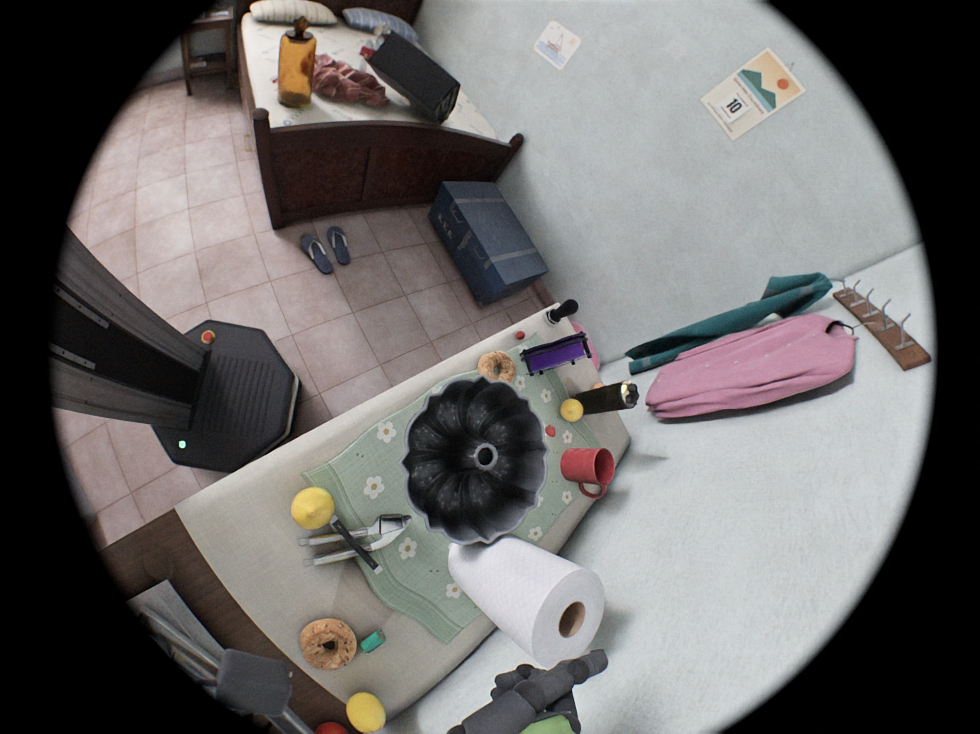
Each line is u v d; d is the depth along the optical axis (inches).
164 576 6.32
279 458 12.02
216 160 36.48
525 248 60.09
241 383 26.36
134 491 18.79
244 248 37.67
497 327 64.09
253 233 39.12
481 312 62.83
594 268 60.18
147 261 26.61
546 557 11.05
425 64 32.26
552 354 21.44
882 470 6.60
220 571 8.24
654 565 13.87
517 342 23.88
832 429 11.96
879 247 17.94
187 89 30.54
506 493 17.45
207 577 7.82
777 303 27.82
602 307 63.06
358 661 9.77
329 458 13.41
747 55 19.86
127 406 11.59
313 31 36.31
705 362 31.58
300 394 37.64
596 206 53.04
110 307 9.19
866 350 13.45
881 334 12.19
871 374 11.54
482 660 12.56
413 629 12.15
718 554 11.62
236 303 35.19
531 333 25.22
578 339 19.92
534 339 25.05
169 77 27.17
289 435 32.21
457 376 19.44
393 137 39.09
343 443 14.08
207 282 32.87
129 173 23.93
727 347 30.11
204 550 8.19
